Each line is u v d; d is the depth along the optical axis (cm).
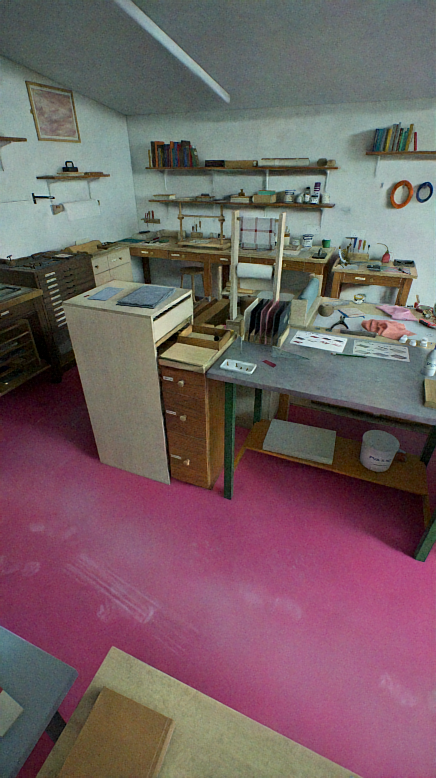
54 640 153.4
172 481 229.6
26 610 163.8
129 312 171.1
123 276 428.8
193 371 174.7
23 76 304.4
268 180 401.6
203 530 198.9
